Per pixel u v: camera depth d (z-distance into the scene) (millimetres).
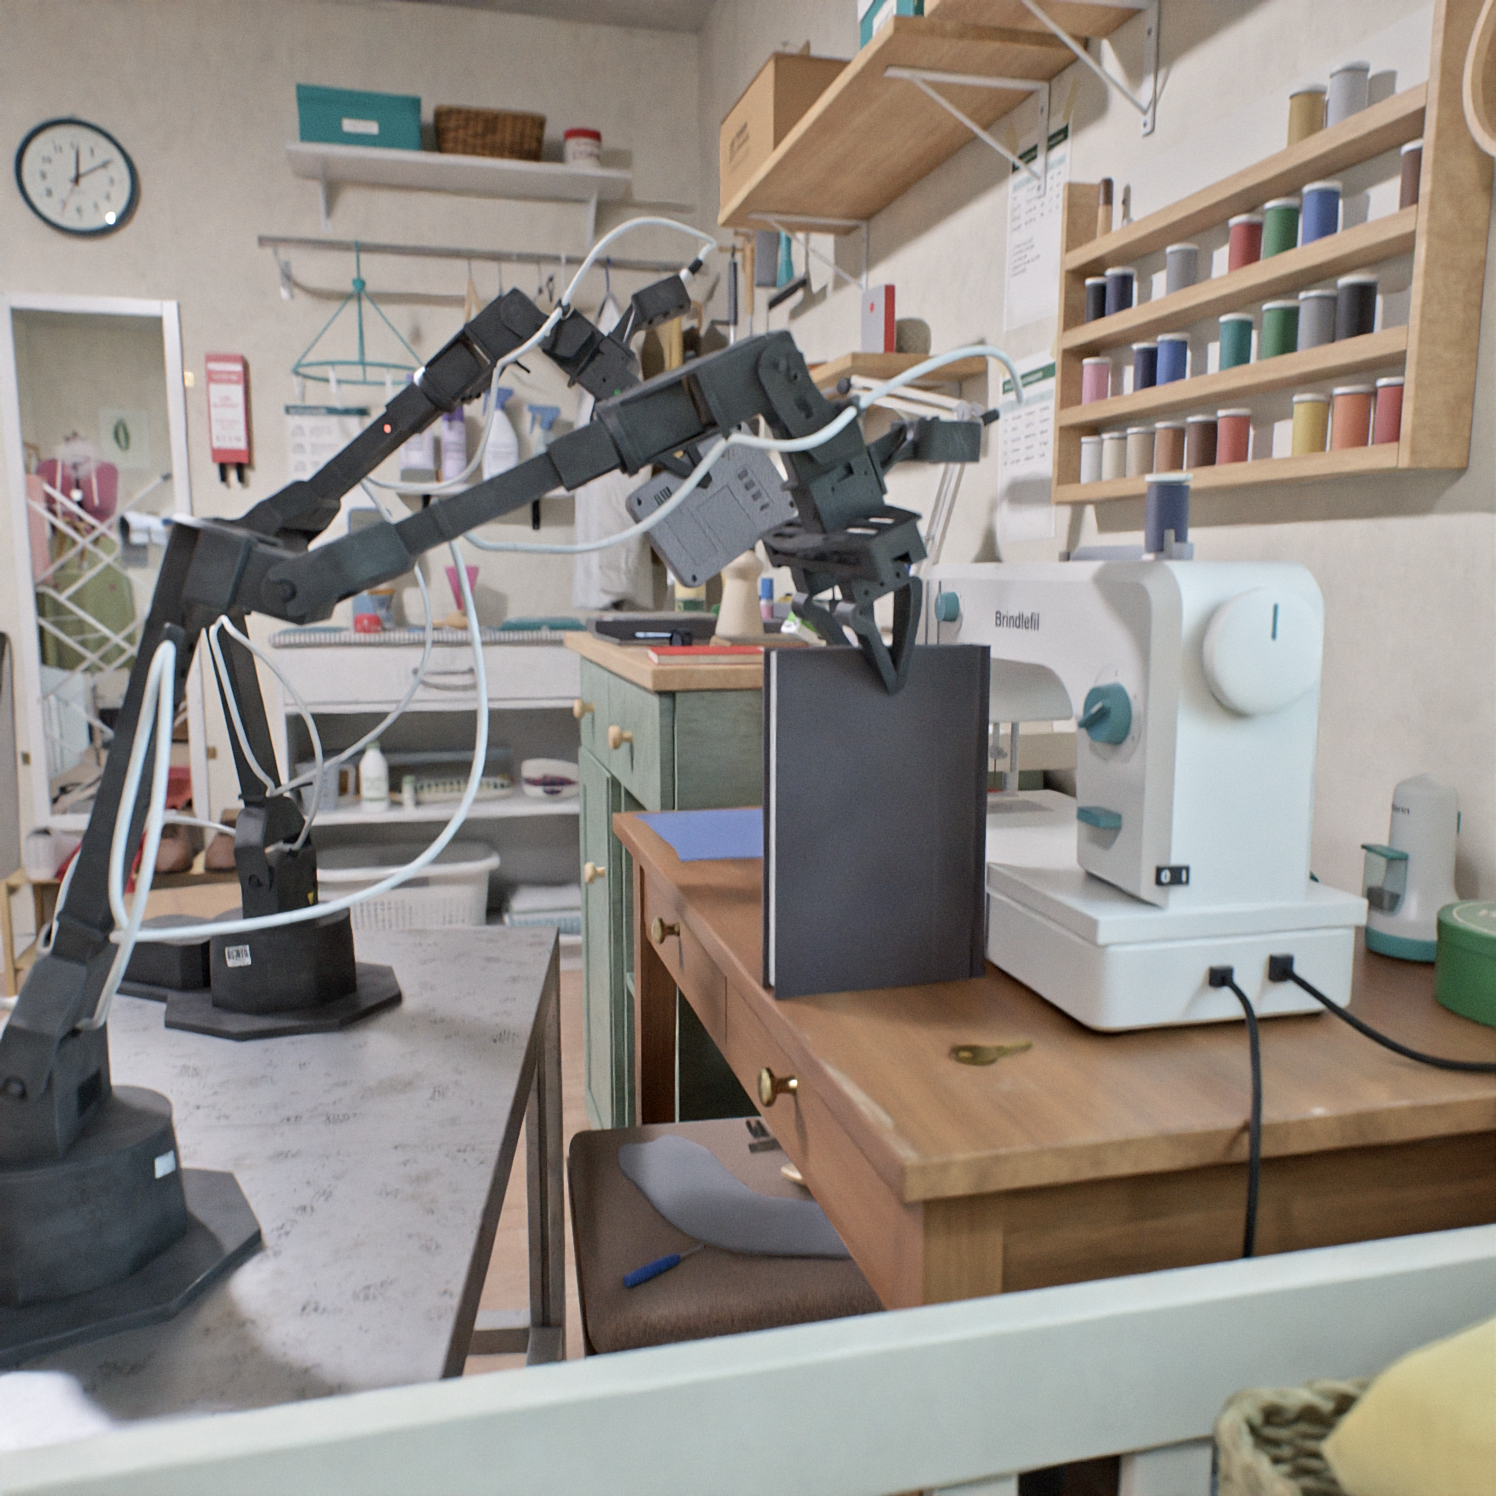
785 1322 998
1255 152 1204
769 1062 914
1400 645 1056
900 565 772
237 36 3119
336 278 3245
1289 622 722
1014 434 1705
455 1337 700
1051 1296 577
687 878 1140
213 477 3237
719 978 1059
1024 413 1676
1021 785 1607
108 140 3050
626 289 3426
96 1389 646
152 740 716
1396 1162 702
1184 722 737
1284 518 1189
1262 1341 589
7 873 3216
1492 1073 704
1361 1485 416
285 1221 810
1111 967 739
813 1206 1130
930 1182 602
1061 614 838
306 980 1168
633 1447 517
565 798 3297
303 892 1219
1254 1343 588
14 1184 697
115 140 3052
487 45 3260
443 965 1329
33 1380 654
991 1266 640
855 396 742
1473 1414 394
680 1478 524
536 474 728
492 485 725
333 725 3354
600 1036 2084
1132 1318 569
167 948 1222
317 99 2992
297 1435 485
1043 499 1634
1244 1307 584
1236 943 757
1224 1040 751
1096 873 806
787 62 1925
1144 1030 767
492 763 3471
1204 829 750
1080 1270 660
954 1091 676
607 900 1918
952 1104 660
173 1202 765
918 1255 635
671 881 1131
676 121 3400
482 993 1242
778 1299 1005
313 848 1241
